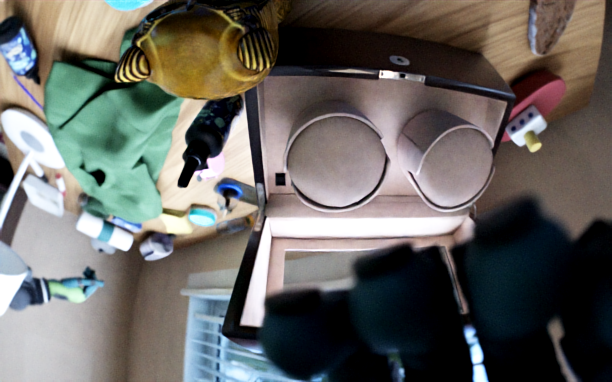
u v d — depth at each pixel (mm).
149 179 364
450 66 181
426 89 201
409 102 208
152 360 764
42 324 624
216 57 94
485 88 171
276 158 235
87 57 199
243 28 87
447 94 203
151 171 366
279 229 259
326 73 172
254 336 125
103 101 224
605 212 193
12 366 364
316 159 169
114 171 304
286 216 244
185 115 304
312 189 183
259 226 228
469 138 163
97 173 368
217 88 109
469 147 165
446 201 189
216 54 93
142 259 1264
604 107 221
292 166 176
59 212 590
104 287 1010
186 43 86
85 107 222
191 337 688
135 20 179
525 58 201
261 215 246
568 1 113
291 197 252
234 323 132
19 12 107
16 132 256
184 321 721
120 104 213
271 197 251
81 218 564
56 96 188
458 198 187
